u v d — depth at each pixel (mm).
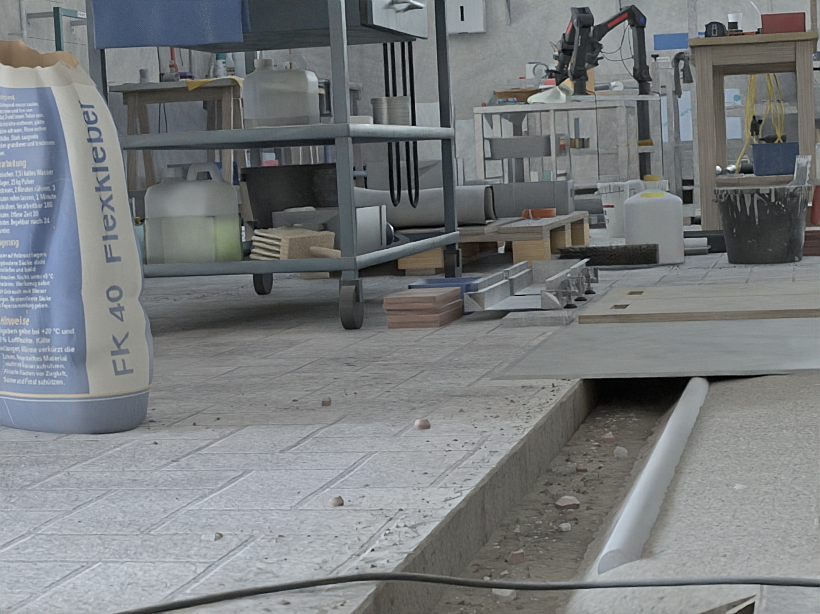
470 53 11793
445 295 3977
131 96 8764
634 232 5698
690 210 8611
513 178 11344
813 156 6471
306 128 3922
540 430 2431
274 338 3832
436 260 5726
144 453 2325
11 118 2526
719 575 1574
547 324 3821
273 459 2228
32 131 2501
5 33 7738
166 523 1850
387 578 1549
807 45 6442
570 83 9022
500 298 4205
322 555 1662
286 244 4063
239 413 2668
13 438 2517
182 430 2519
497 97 9140
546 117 11693
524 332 3700
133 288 2532
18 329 2535
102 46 3936
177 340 3894
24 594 1559
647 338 3414
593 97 8565
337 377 3066
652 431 2759
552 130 8754
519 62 11730
